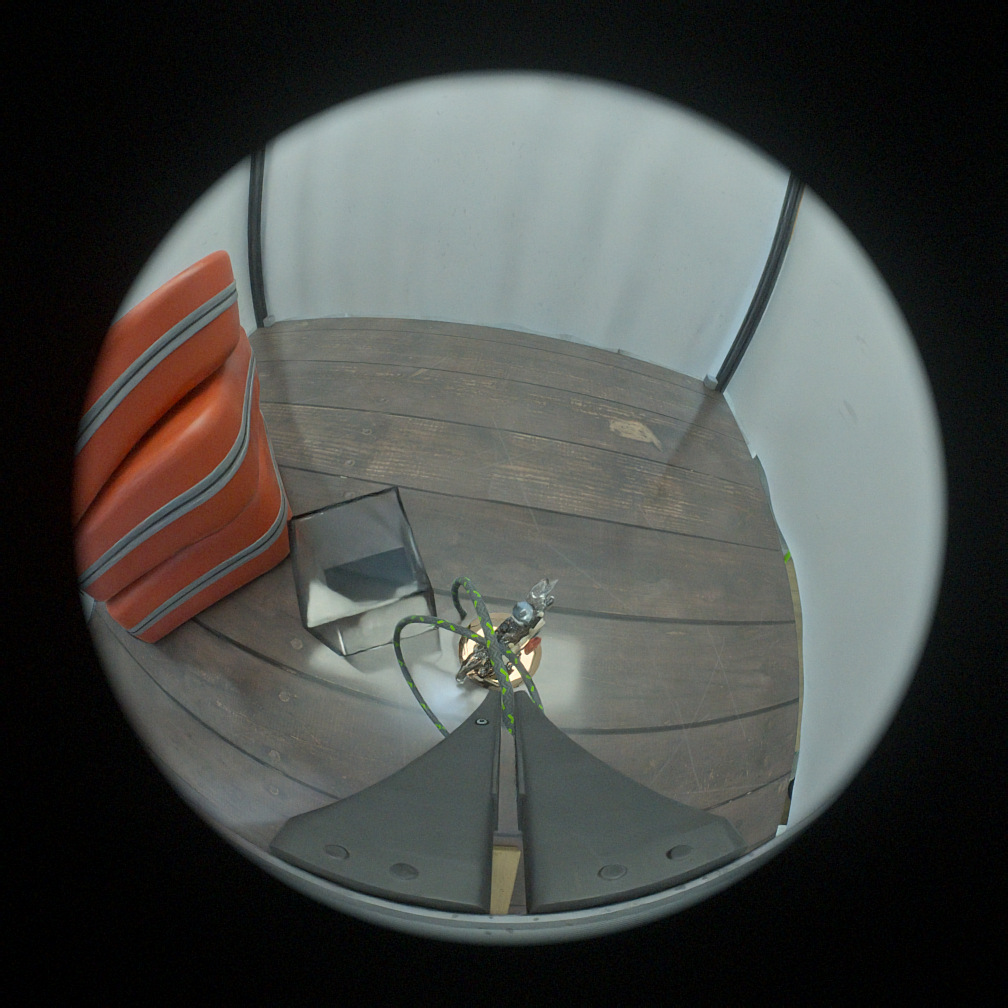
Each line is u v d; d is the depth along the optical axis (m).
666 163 0.241
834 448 0.265
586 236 0.390
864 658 0.160
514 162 0.292
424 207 0.361
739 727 0.223
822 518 0.292
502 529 0.314
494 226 0.388
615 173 0.290
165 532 0.134
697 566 0.318
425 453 0.352
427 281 0.472
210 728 0.156
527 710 0.109
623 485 0.363
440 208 0.365
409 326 0.499
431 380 0.421
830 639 0.227
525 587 0.286
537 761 0.074
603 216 0.360
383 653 0.239
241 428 0.163
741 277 0.368
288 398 0.378
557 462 0.368
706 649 0.269
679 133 0.178
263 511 0.212
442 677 0.236
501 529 0.314
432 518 0.311
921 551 0.109
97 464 0.070
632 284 0.436
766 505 0.385
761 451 0.434
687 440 0.427
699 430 0.446
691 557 0.323
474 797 0.057
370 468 0.332
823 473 0.287
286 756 0.171
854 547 0.227
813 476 0.305
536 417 0.404
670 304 0.450
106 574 0.097
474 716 0.103
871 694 0.125
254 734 0.172
